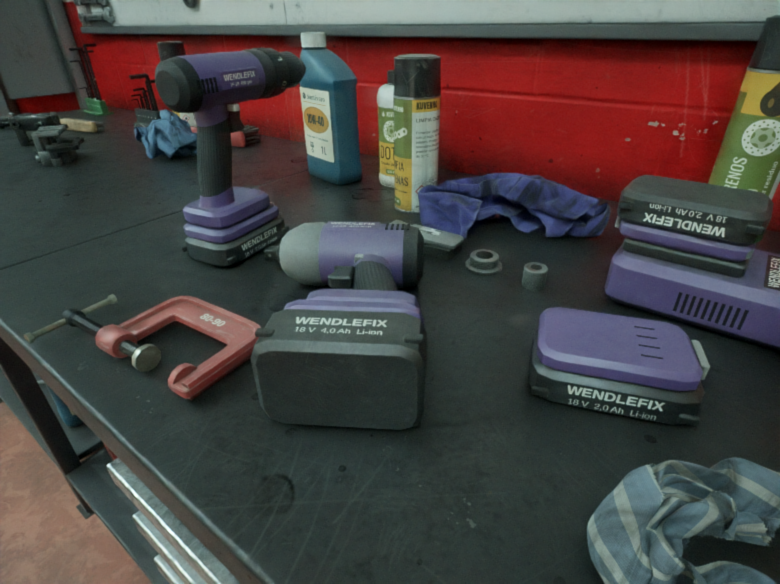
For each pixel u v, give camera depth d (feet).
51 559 3.638
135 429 1.085
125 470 1.344
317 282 1.578
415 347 0.961
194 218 1.734
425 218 2.044
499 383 1.201
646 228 1.398
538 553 0.821
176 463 1.000
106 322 1.473
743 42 1.821
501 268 1.726
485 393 1.171
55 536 3.801
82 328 1.377
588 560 0.809
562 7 2.085
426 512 0.892
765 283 1.278
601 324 1.165
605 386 1.061
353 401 1.015
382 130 2.450
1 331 1.532
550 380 1.097
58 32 4.994
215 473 0.976
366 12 2.698
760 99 1.541
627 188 1.416
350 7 2.749
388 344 0.950
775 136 1.558
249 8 3.245
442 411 1.120
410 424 1.035
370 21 2.707
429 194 2.069
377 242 1.505
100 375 1.253
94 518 3.933
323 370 0.979
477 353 1.309
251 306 1.542
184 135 3.071
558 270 1.725
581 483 0.942
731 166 1.669
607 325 1.161
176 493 0.939
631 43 2.044
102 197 2.522
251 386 1.206
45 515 3.964
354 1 2.716
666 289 1.374
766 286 1.264
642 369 1.023
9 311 1.538
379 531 0.861
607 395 1.065
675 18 1.861
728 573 0.645
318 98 2.461
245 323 1.346
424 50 2.654
